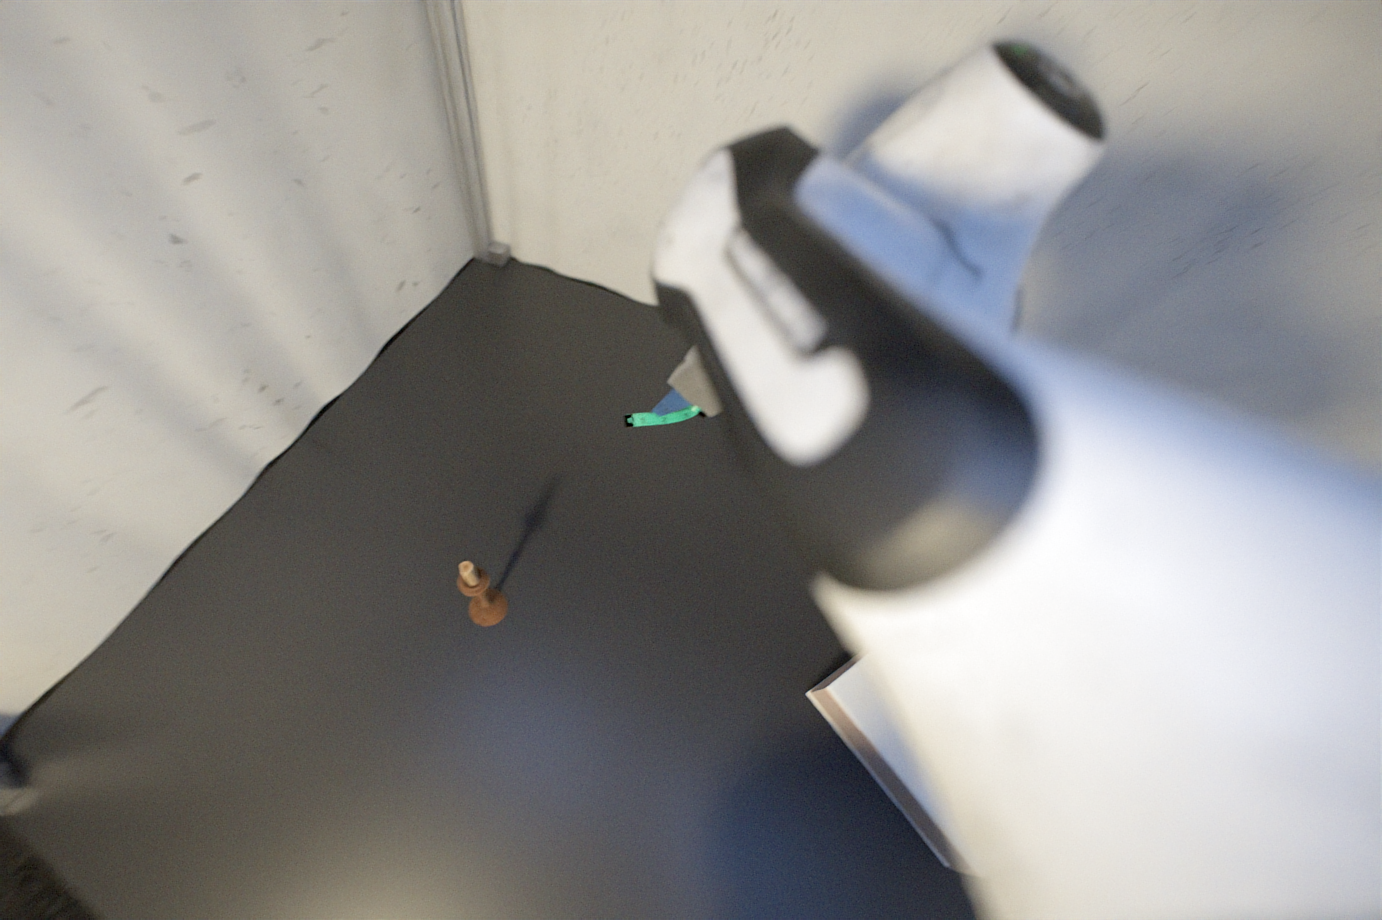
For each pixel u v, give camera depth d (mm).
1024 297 727
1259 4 454
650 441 895
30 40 446
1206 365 684
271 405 842
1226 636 70
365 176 817
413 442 910
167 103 546
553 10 734
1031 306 729
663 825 609
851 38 600
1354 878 56
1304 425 684
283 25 619
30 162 474
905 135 241
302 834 616
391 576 781
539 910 572
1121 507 80
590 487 851
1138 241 619
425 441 910
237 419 800
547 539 805
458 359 1010
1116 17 500
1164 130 540
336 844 610
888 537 99
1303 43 459
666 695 683
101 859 609
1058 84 208
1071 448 86
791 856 590
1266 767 64
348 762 654
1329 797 59
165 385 679
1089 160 212
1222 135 522
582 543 800
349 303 901
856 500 105
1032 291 716
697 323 194
